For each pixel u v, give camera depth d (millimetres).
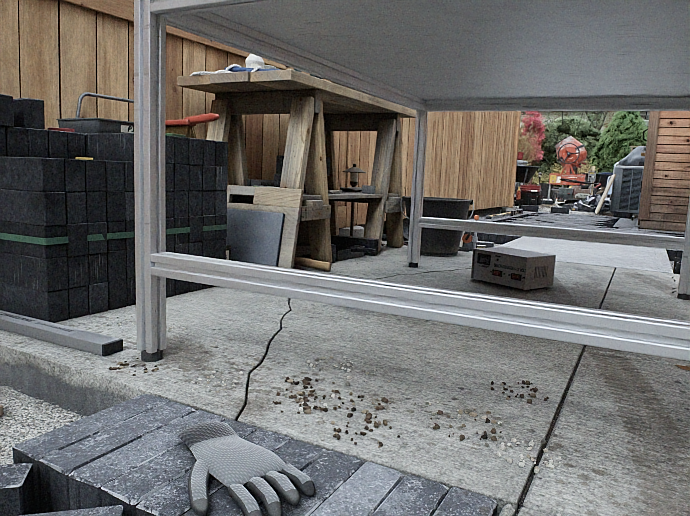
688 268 1979
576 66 1519
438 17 1123
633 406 993
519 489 712
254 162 2805
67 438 788
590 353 1302
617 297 1979
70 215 1367
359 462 762
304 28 1256
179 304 1604
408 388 1044
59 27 1816
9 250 1386
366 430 864
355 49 1447
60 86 1844
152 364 1105
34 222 1325
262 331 1371
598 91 1901
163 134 1076
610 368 1199
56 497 719
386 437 843
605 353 1316
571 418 933
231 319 1468
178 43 2276
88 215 1411
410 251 2447
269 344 1293
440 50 1414
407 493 691
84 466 716
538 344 1364
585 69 1552
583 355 1292
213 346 1237
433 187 5154
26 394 1146
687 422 931
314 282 916
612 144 16435
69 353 1144
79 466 719
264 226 2124
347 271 2278
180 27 1120
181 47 2293
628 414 957
